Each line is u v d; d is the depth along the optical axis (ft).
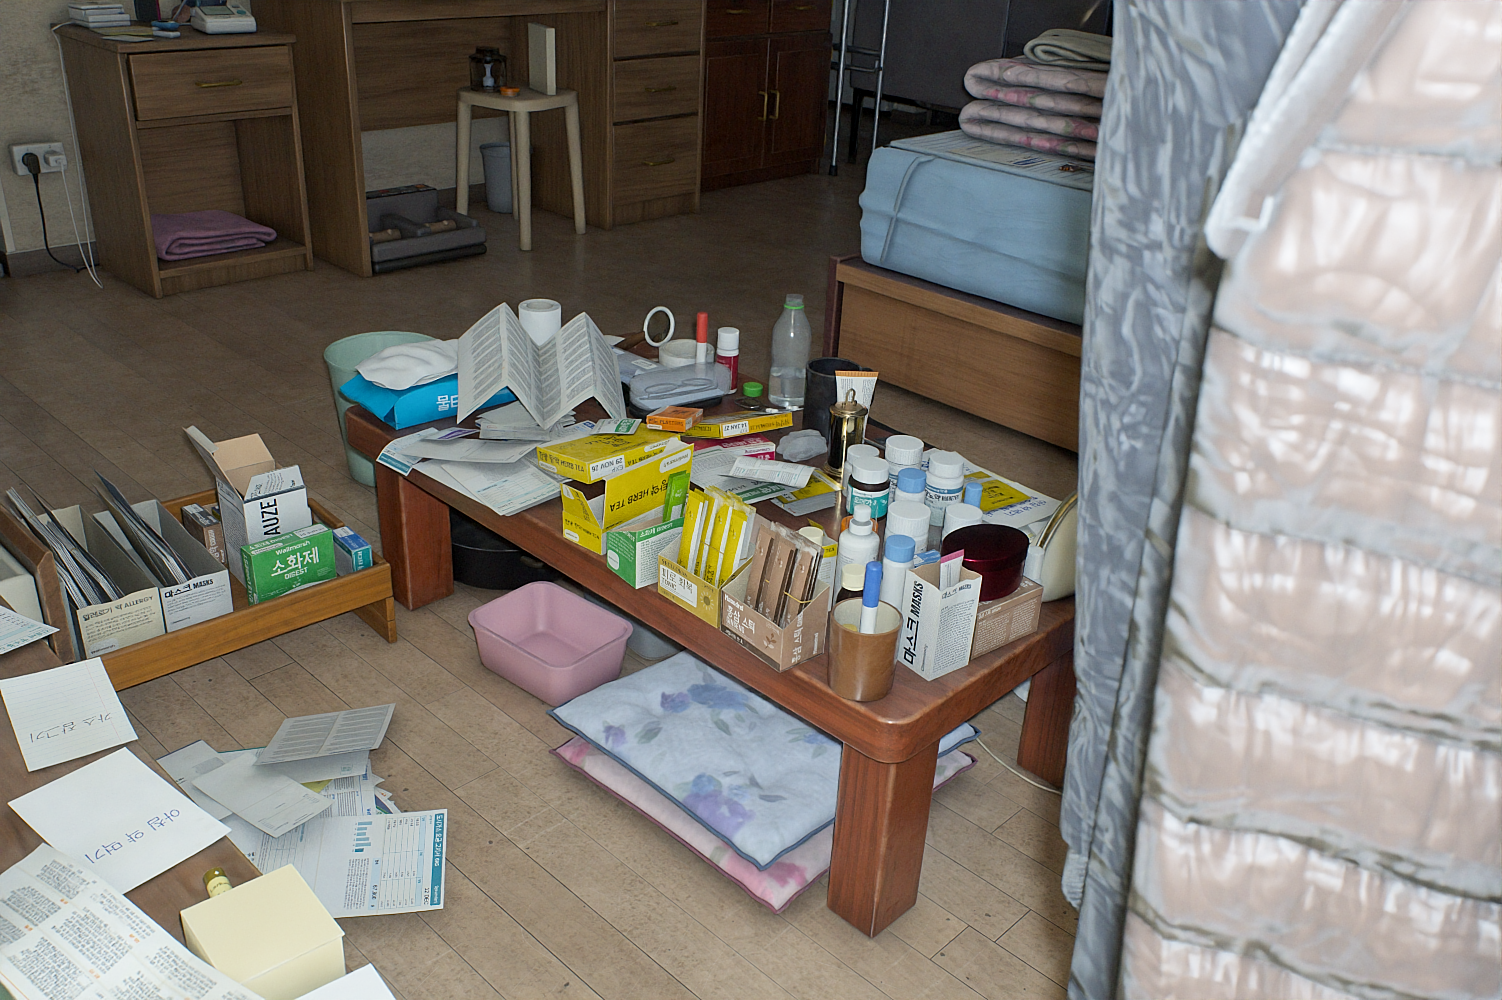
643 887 4.961
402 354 6.175
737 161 15.215
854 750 4.528
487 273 11.910
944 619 4.341
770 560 4.535
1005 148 9.299
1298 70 0.935
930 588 4.302
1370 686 1.079
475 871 4.991
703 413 6.438
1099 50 9.128
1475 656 1.024
